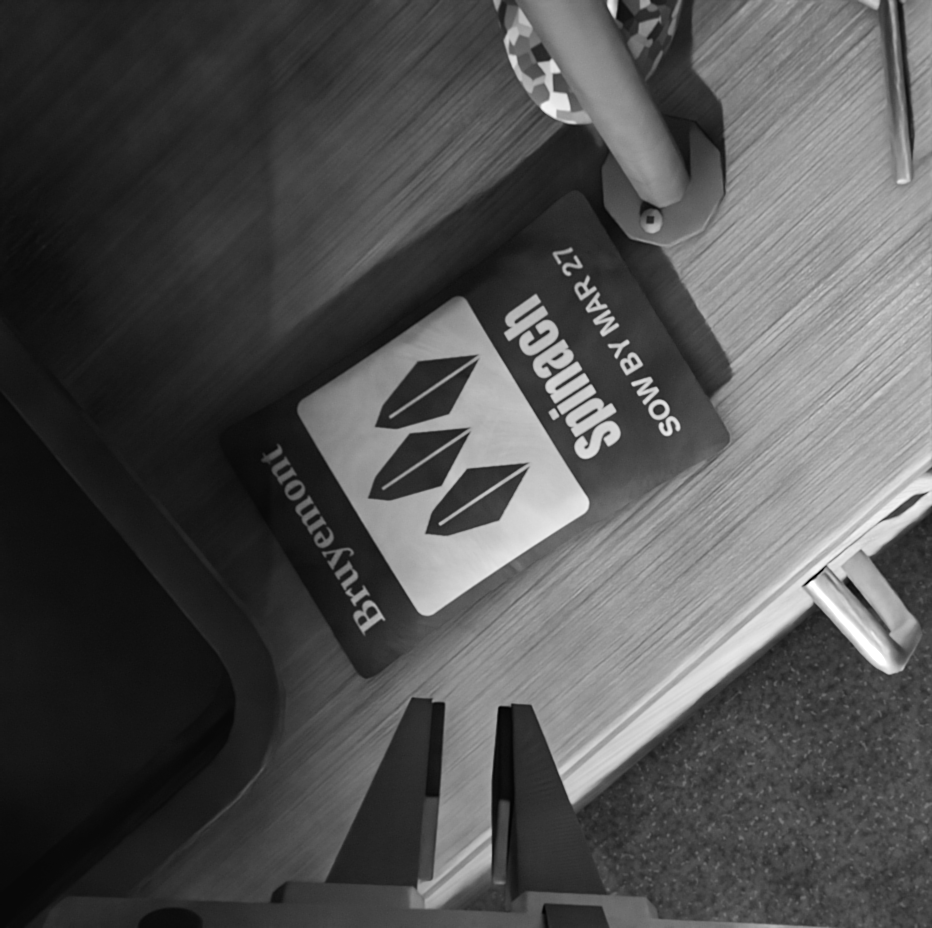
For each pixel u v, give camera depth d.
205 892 0.467
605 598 0.441
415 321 0.441
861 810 1.183
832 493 0.429
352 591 0.449
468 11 0.439
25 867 0.471
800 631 1.184
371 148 0.446
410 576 0.444
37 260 0.465
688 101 0.430
